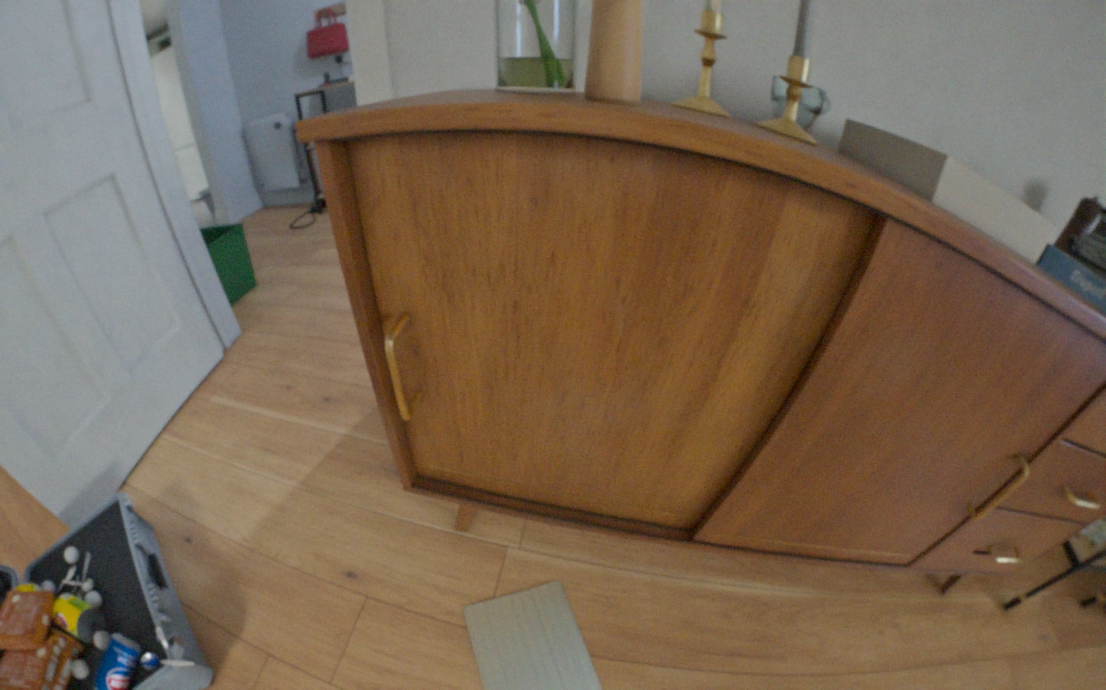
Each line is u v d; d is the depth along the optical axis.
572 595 0.762
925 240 0.198
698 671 0.621
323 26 1.799
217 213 2.622
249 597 0.759
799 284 0.302
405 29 0.522
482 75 0.564
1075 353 0.140
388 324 0.494
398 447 0.634
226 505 0.927
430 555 0.838
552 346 0.449
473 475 0.680
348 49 1.868
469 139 0.309
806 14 0.228
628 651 0.670
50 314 0.669
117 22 0.522
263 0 1.652
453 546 0.852
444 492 0.704
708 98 0.397
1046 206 0.232
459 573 0.808
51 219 0.603
